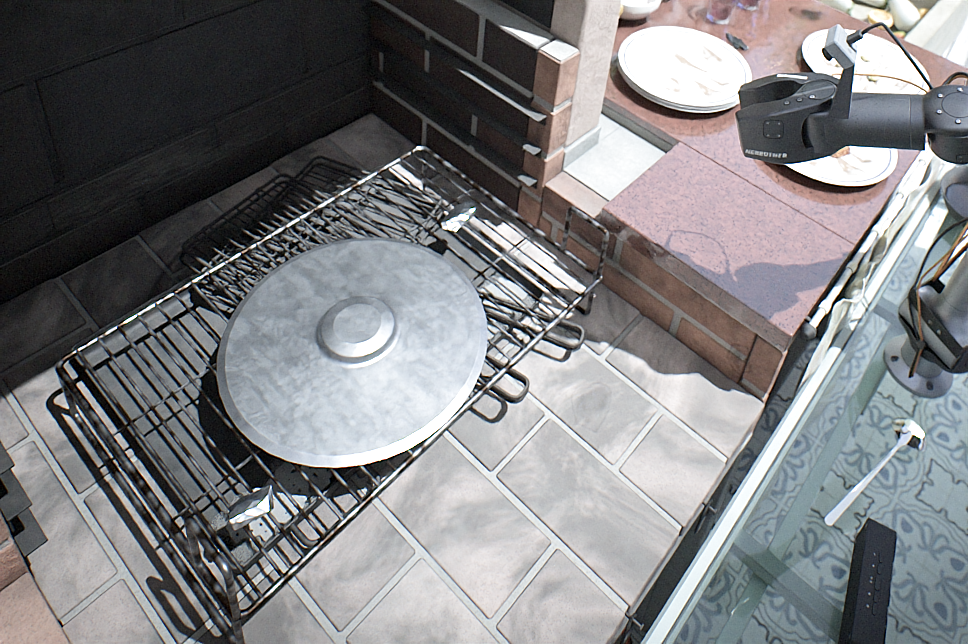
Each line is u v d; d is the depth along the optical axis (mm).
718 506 1293
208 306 1161
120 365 967
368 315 1039
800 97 923
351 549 922
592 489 1017
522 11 1277
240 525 831
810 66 1610
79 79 1076
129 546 895
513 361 1044
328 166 1391
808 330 1095
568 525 977
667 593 1456
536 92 1244
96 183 1165
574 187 1313
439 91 1371
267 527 914
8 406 1006
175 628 837
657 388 1152
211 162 1325
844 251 1217
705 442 1095
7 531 730
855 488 1081
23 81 1021
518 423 1078
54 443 976
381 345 1009
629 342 1211
